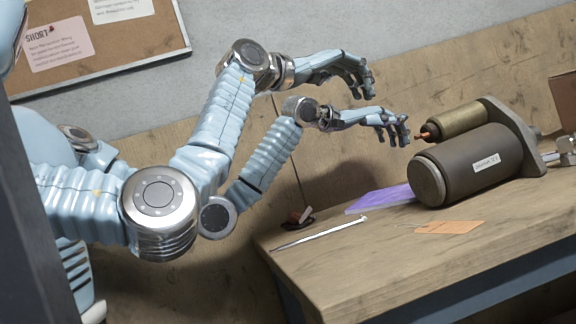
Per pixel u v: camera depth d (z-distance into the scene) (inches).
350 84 36.54
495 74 53.16
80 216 20.71
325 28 50.02
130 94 46.11
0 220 11.60
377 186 50.15
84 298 31.21
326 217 44.68
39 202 13.59
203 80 47.47
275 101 48.38
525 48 53.97
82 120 45.22
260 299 47.48
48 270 12.55
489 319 52.11
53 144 31.20
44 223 13.44
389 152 50.52
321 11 49.99
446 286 24.77
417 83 51.36
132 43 45.80
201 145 24.16
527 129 35.00
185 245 22.81
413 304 25.43
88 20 45.10
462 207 33.31
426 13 52.24
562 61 54.82
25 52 43.91
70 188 21.27
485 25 53.55
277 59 30.10
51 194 20.98
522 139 34.94
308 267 30.82
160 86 46.67
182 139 46.53
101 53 45.23
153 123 46.44
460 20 52.99
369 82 34.14
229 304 46.90
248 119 47.80
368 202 43.31
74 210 20.86
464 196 34.67
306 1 49.72
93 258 44.66
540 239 25.87
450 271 24.82
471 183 33.88
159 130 46.14
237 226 47.27
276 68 29.60
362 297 23.88
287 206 48.28
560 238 26.10
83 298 31.09
